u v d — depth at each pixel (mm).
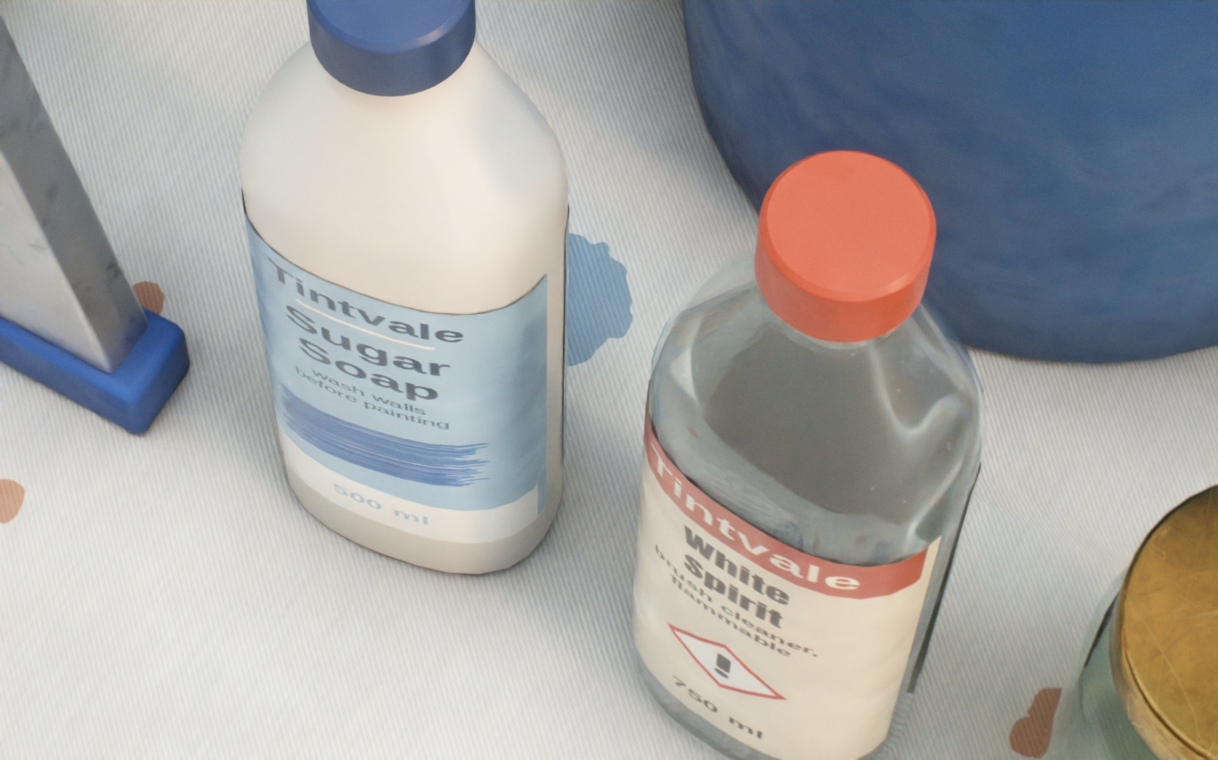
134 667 830
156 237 899
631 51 931
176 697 825
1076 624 835
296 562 846
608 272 893
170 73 929
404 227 693
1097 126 743
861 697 750
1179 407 869
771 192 629
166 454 863
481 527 814
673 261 894
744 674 756
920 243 622
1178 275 819
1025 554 846
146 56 932
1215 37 698
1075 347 861
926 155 787
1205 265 814
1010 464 860
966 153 776
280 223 712
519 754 816
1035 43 716
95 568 845
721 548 708
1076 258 809
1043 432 865
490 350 732
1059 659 829
